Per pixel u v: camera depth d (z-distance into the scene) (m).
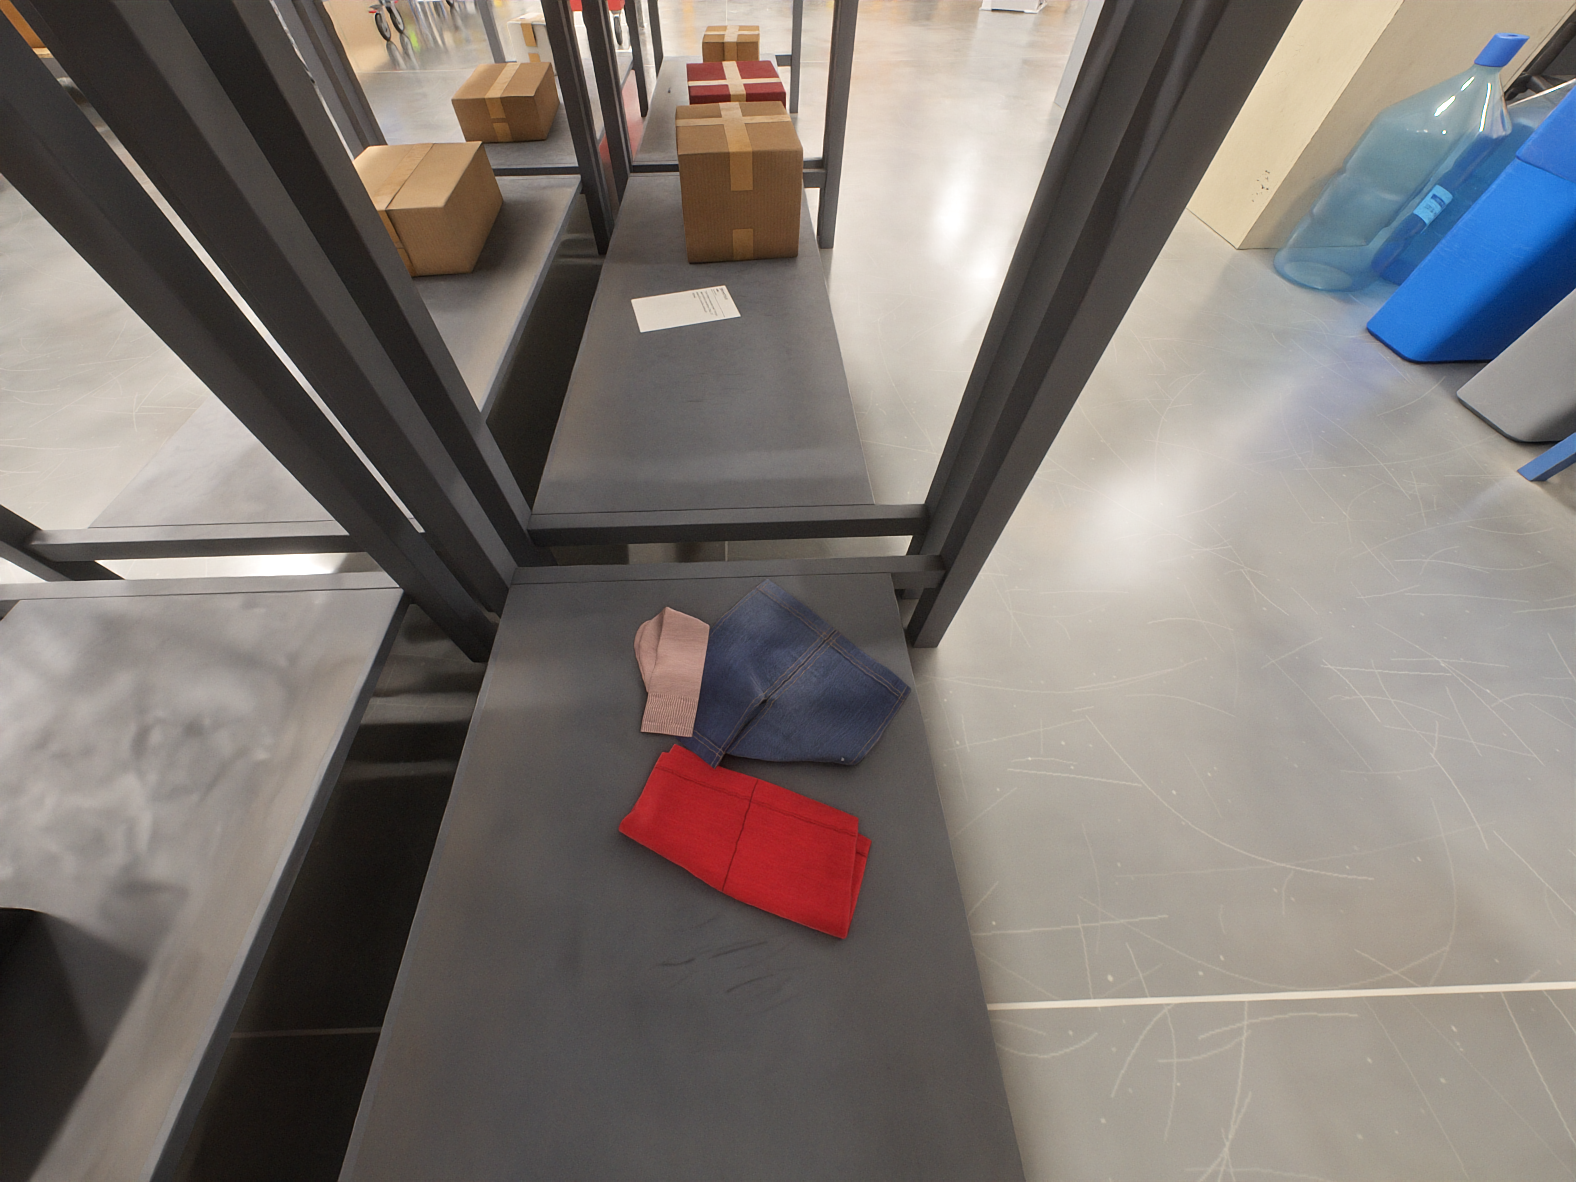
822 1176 0.387
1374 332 1.369
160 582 0.708
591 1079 0.419
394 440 0.497
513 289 1.162
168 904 0.492
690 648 0.633
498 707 0.600
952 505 0.731
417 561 0.658
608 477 0.815
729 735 0.555
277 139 0.390
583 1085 0.417
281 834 0.525
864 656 0.627
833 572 0.705
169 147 0.318
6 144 0.314
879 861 0.505
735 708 0.569
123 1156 0.397
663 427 0.883
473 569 0.661
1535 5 1.252
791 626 0.654
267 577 0.711
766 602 0.675
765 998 0.447
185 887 0.500
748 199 1.130
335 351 0.424
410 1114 0.408
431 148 1.311
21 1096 0.417
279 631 0.662
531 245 1.288
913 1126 0.401
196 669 0.632
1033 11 3.885
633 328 1.063
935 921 0.477
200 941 0.475
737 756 0.565
